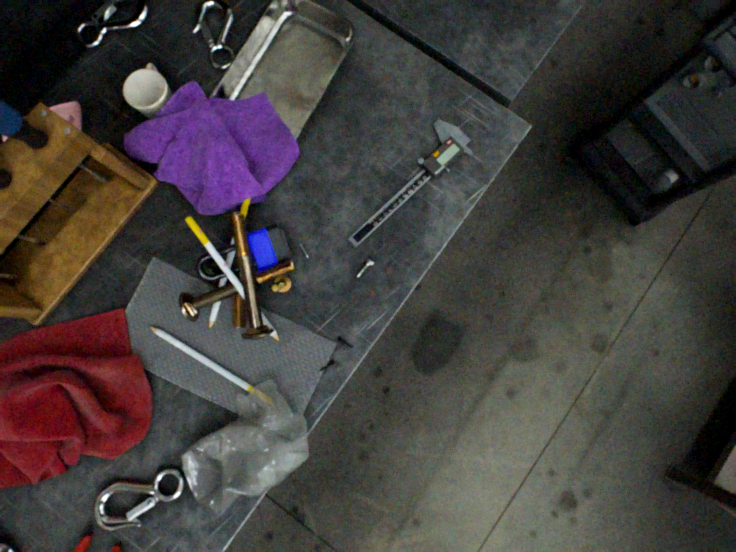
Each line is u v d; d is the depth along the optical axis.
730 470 1.251
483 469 1.414
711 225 1.533
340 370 0.575
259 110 0.617
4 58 0.614
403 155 0.617
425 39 0.697
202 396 0.567
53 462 0.538
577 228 1.529
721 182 1.555
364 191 0.609
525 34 0.699
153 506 0.550
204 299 0.551
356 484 1.406
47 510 0.549
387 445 1.424
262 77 0.631
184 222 0.602
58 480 0.554
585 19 1.643
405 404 1.442
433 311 1.486
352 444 1.423
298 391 0.568
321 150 0.618
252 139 0.584
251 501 0.551
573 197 1.545
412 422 1.434
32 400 0.520
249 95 0.627
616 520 1.394
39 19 0.621
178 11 0.647
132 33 0.642
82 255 0.583
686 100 1.093
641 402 1.446
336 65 0.601
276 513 1.393
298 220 0.603
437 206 0.607
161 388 0.570
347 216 0.604
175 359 0.573
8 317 0.582
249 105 0.617
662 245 1.522
